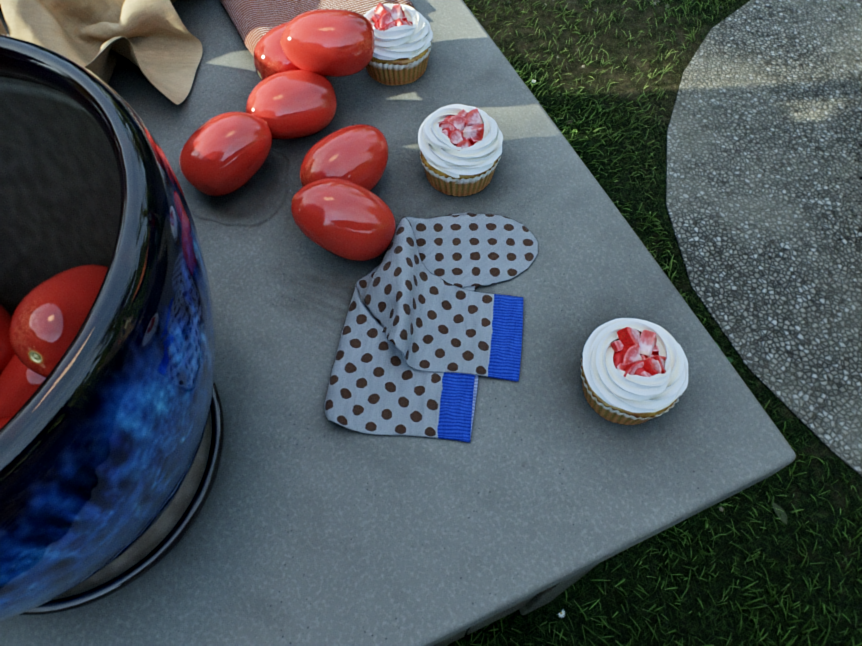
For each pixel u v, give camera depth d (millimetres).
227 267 488
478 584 380
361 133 486
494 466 415
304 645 364
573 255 494
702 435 425
